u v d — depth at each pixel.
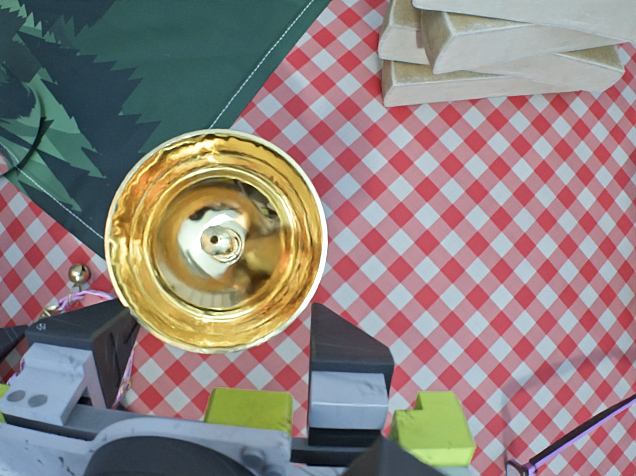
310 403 0.134
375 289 0.248
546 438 0.245
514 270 0.254
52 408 0.115
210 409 0.112
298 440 0.134
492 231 0.255
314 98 0.257
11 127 0.211
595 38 0.201
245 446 0.103
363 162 0.255
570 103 0.267
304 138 0.254
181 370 0.238
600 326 0.254
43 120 0.246
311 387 0.133
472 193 0.257
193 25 0.257
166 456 0.097
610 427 0.248
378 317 0.247
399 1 0.205
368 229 0.251
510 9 0.164
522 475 0.210
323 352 0.142
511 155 0.261
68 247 0.241
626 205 0.263
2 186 0.242
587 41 0.202
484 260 0.253
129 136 0.248
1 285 0.236
